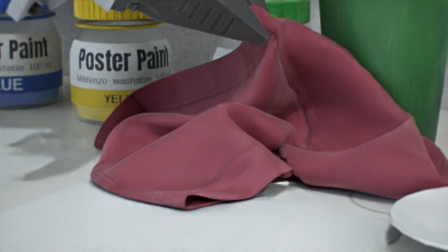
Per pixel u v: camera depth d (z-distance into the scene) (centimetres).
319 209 40.4
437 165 44.2
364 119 46.9
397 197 40.9
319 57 46.9
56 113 59.7
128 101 51.8
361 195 42.7
